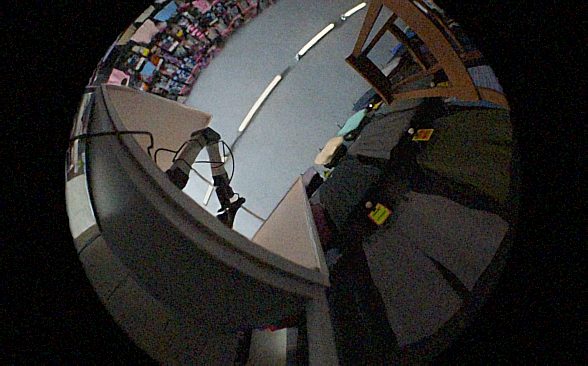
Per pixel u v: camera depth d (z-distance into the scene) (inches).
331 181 49.54
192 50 43.20
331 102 74.70
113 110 4.17
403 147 29.02
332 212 35.23
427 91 11.91
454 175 10.16
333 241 33.39
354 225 39.68
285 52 63.90
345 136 64.71
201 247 5.49
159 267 8.62
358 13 46.64
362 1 37.99
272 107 75.70
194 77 62.77
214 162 20.76
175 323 12.30
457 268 4.94
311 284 7.92
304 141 82.04
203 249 5.50
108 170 5.27
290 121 78.43
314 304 6.40
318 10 48.96
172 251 7.40
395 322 6.80
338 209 34.30
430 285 6.78
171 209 5.74
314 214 44.89
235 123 77.98
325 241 29.94
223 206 21.48
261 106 75.34
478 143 6.36
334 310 14.82
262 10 46.57
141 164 5.39
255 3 36.74
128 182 4.43
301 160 85.43
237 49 61.34
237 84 70.16
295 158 85.05
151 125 20.48
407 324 5.46
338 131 80.09
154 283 10.97
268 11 49.27
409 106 25.33
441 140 14.00
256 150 83.34
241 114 76.42
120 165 4.09
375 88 24.45
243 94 72.51
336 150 58.15
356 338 8.37
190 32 30.20
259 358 19.45
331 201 40.15
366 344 6.74
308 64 66.90
